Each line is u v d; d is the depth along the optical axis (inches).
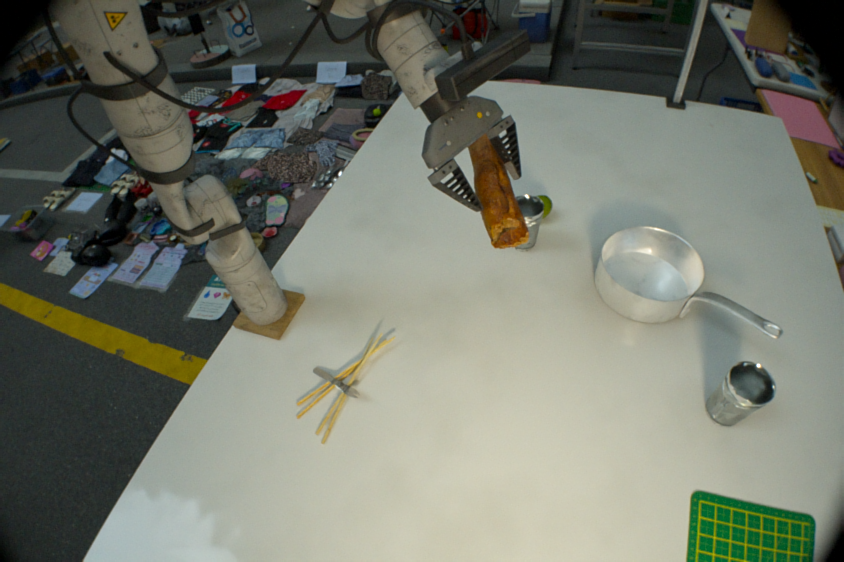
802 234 34.87
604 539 23.27
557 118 50.31
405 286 36.86
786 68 67.11
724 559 21.38
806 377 26.98
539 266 36.33
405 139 51.29
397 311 35.29
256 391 32.28
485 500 25.55
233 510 26.92
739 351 29.06
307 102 134.49
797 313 30.16
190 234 25.87
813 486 22.63
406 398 30.37
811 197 37.60
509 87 56.49
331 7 18.62
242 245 29.15
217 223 26.89
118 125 17.91
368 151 50.69
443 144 20.82
